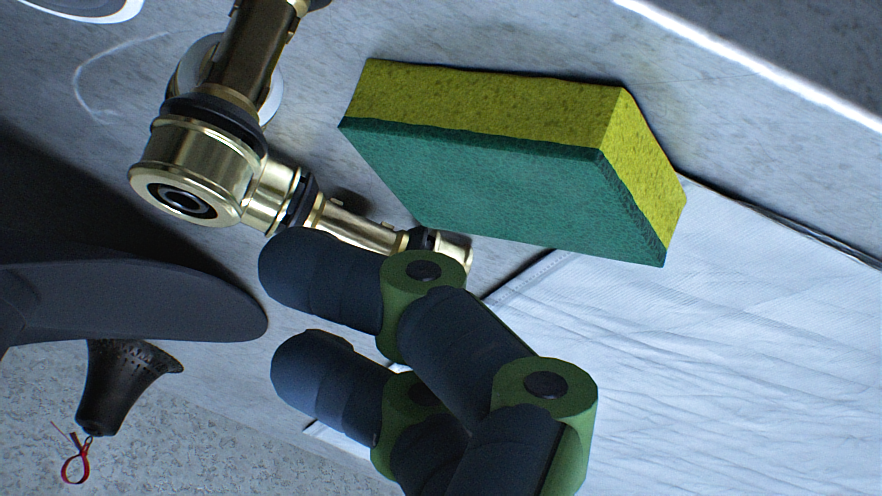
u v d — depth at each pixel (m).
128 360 0.829
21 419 0.918
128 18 0.424
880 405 0.537
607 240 0.431
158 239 0.656
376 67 0.434
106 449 0.929
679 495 0.731
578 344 0.587
